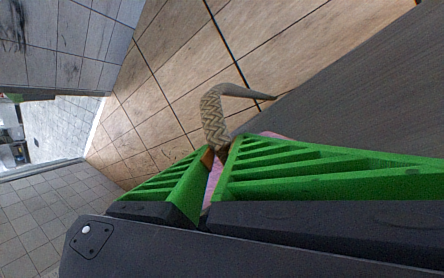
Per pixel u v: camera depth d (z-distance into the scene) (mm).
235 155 62
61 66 811
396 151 137
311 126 164
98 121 1450
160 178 86
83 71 901
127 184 1593
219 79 694
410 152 133
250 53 593
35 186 1501
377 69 126
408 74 119
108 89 1130
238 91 123
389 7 393
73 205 1390
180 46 739
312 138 167
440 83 113
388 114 132
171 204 57
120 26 793
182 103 851
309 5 466
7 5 536
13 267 926
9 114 2907
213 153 87
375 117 137
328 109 152
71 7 628
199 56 706
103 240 59
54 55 748
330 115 153
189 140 921
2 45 618
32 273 918
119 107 1187
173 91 855
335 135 156
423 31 109
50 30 657
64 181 1633
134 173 1429
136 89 1013
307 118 164
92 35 760
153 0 730
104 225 69
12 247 1016
